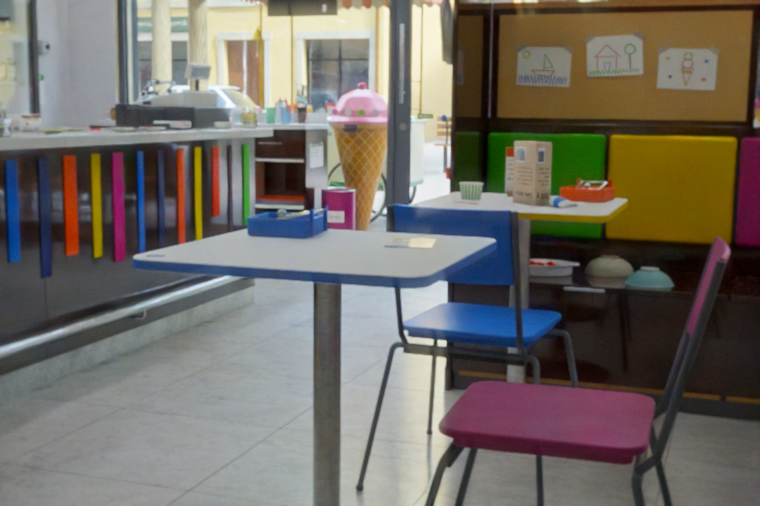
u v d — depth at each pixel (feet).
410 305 17.994
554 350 12.091
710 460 10.195
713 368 11.523
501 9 13.435
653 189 12.854
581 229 13.211
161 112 16.072
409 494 9.205
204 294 16.337
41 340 12.068
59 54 24.240
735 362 11.437
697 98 12.778
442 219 8.562
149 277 14.776
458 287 12.378
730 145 12.492
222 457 10.114
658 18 12.808
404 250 6.977
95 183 13.377
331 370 7.121
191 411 11.618
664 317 11.627
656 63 12.884
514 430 6.257
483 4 13.044
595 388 12.089
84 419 11.277
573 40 13.179
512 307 10.766
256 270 6.195
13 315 12.032
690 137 12.654
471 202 10.590
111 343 14.012
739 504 9.063
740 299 11.277
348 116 24.174
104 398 12.092
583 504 9.020
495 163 13.468
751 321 11.326
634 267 13.188
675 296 11.501
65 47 24.437
